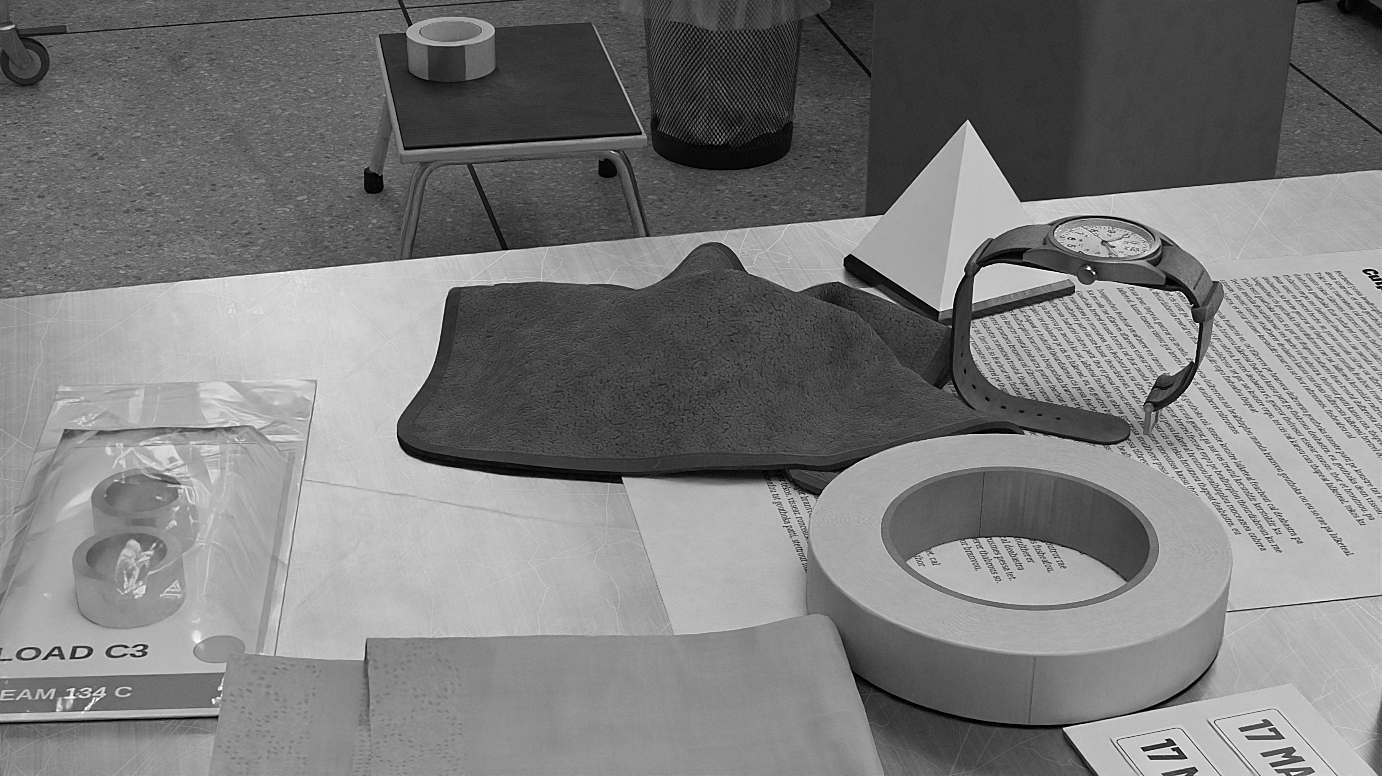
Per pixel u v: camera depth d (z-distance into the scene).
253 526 0.750
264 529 0.739
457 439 0.798
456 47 3.007
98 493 0.731
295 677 0.665
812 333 0.807
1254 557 0.740
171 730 0.656
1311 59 3.774
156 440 0.760
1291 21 2.745
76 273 3.033
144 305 0.893
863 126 3.500
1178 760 0.643
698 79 3.282
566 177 3.321
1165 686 0.668
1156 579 0.683
